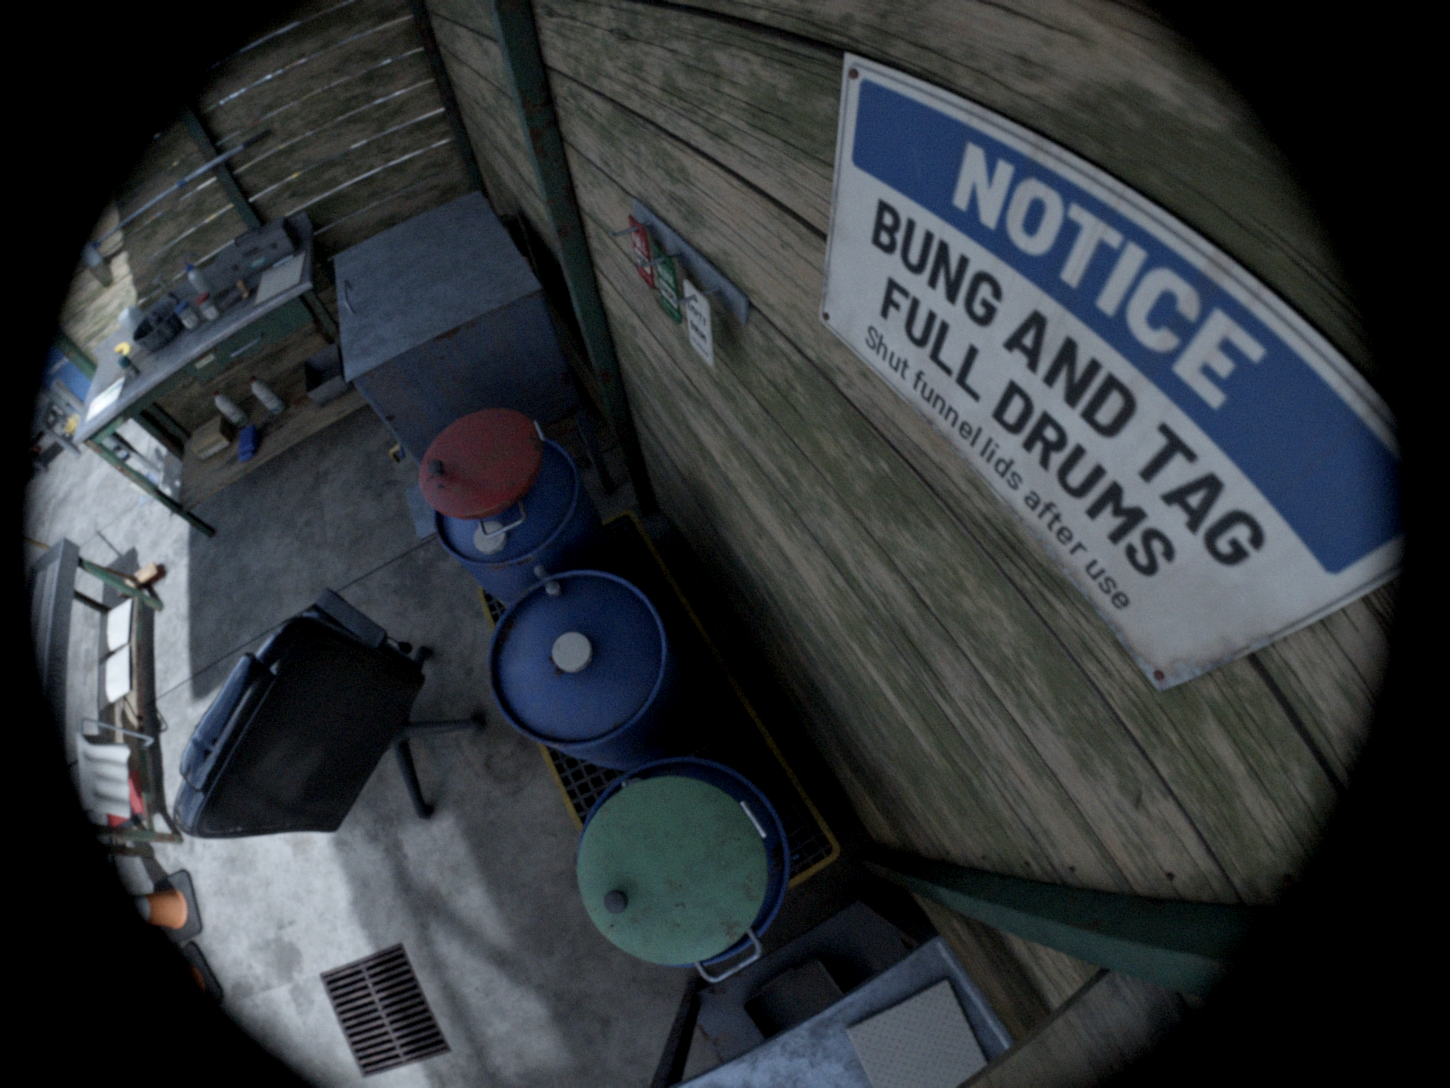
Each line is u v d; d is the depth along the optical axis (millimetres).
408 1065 1177
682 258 698
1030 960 737
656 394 1249
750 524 1068
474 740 1738
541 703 989
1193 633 264
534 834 1582
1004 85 216
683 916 665
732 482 1047
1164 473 246
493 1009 1297
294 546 2168
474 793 1649
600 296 1274
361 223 2168
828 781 1632
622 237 900
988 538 429
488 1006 1301
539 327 1433
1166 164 170
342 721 1073
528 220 1691
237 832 793
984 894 672
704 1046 1244
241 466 2125
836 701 1124
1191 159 159
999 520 406
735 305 631
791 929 1414
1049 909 503
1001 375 328
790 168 411
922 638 627
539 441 1096
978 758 625
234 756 740
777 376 645
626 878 694
